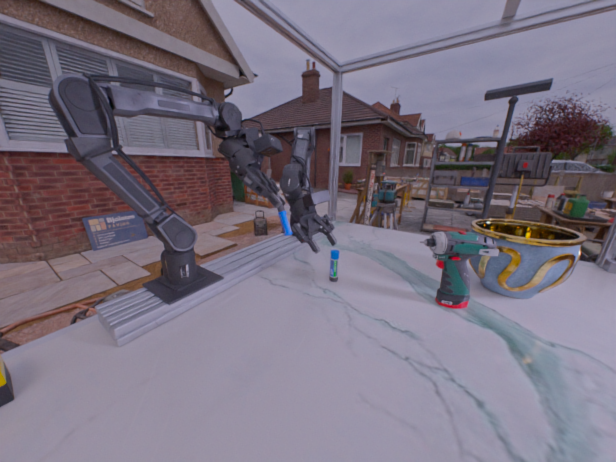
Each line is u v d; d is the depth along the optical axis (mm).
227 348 406
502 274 532
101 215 3102
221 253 3121
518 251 500
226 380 347
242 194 7102
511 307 529
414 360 384
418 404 314
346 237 1025
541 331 454
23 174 2483
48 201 2672
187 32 3582
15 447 264
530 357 392
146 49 3206
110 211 3182
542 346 416
